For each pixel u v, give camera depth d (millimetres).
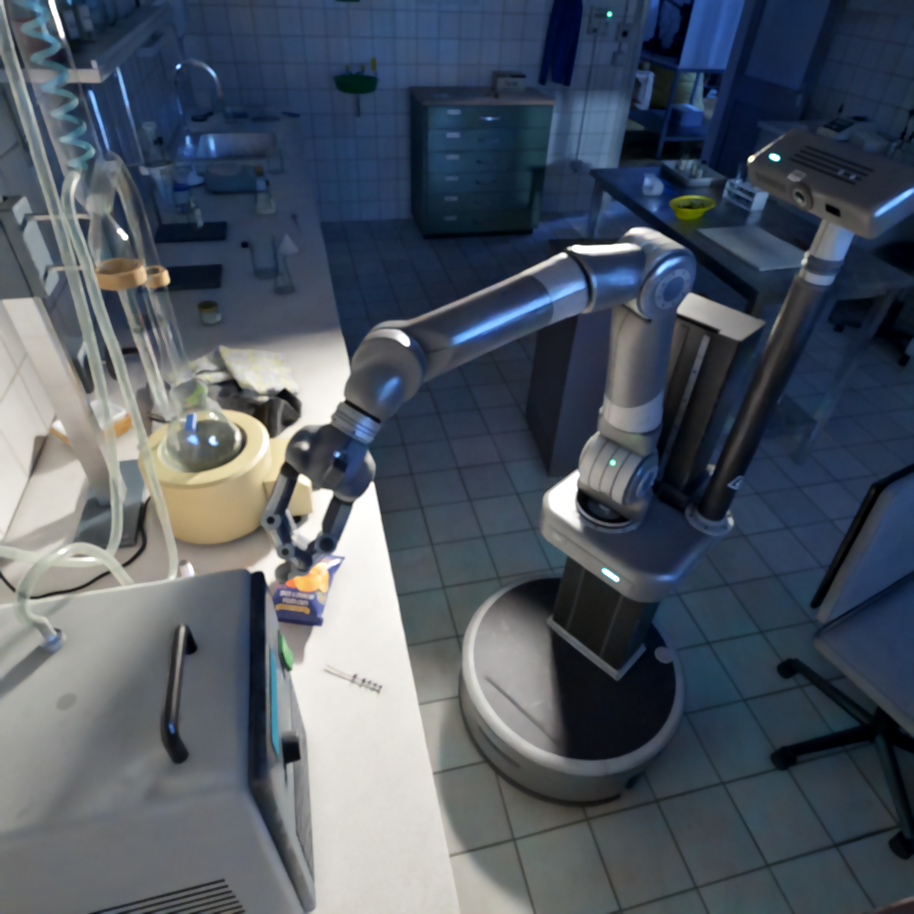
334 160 4465
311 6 3861
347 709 846
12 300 844
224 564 1030
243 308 1724
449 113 3985
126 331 1601
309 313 1718
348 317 3580
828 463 2727
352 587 1004
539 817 1574
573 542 1159
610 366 965
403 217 4851
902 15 3306
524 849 1518
